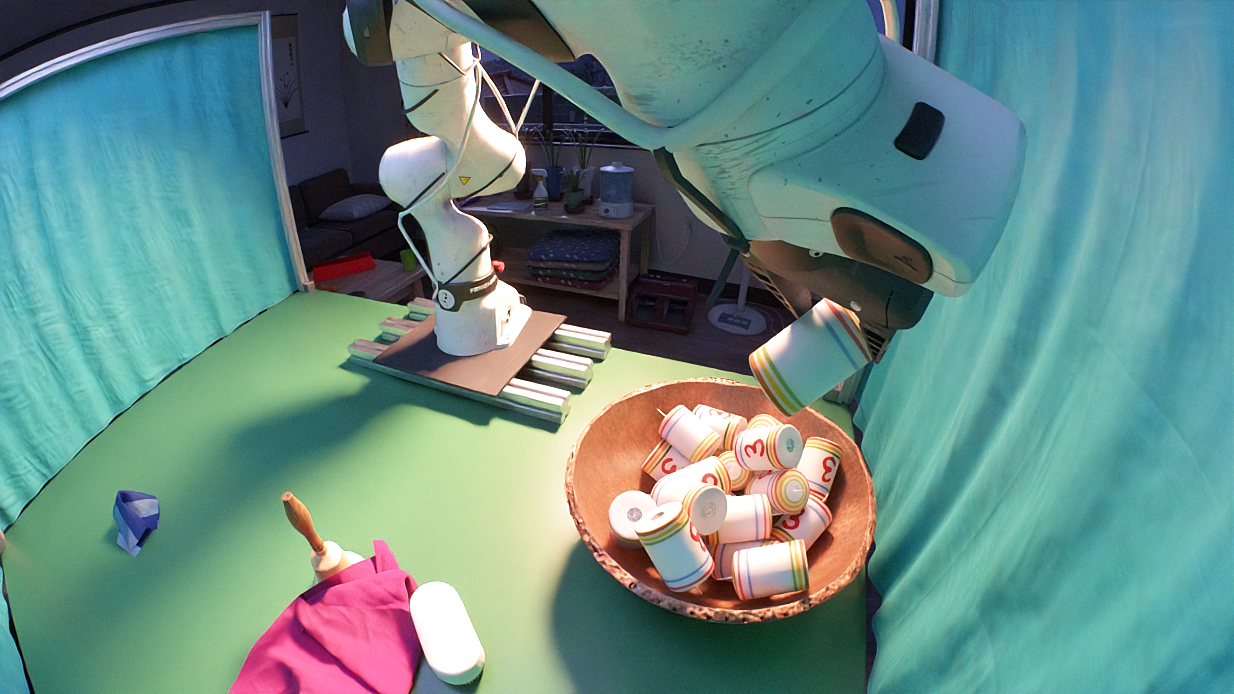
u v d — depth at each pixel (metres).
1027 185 0.286
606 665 0.425
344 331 0.996
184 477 0.563
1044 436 0.237
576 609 0.482
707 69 0.094
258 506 0.549
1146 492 0.122
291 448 0.661
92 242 0.527
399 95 2.819
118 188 0.563
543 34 0.120
